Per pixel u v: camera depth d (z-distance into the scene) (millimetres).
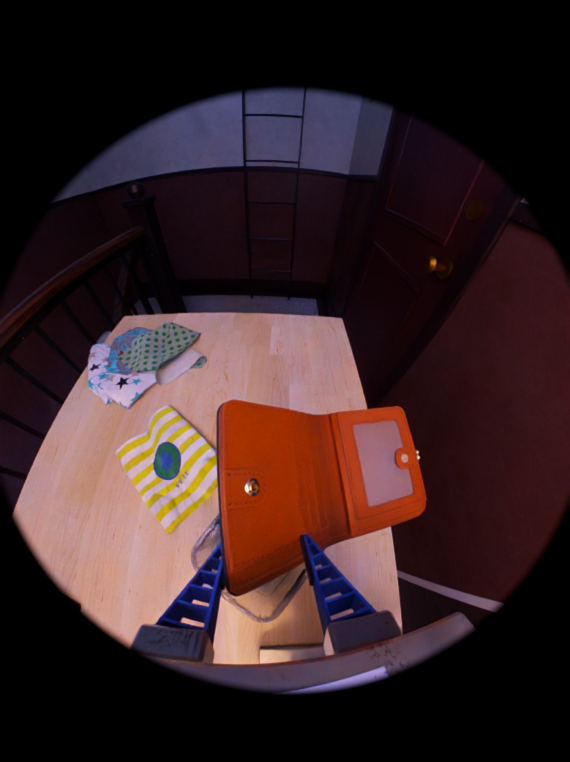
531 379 247
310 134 938
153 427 318
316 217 1459
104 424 332
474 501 340
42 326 966
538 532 192
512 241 247
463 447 398
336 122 859
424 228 510
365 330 1055
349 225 1226
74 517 228
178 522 246
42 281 896
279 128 907
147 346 434
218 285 2002
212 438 339
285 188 1268
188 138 908
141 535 235
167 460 292
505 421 296
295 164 1117
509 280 272
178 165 1056
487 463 326
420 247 553
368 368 1012
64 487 251
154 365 410
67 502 238
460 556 336
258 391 404
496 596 219
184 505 261
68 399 354
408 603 544
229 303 1907
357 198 1035
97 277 1397
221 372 427
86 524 226
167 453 296
